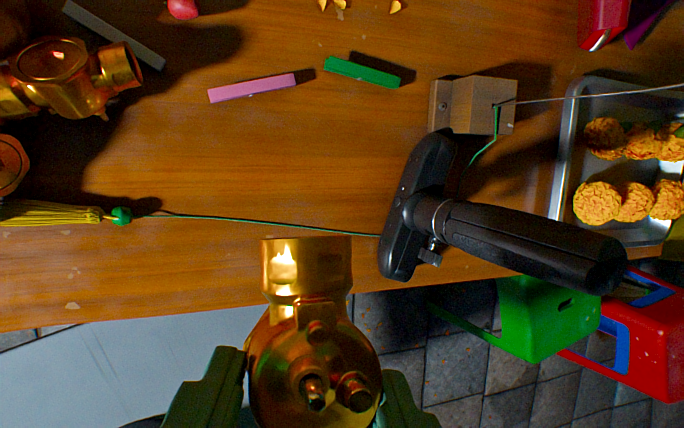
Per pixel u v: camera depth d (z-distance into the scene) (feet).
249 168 1.087
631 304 3.938
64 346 1.359
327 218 1.196
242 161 1.077
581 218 1.475
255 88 1.010
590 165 1.547
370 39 1.141
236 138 1.060
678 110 1.633
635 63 1.545
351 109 1.159
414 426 0.329
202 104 1.016
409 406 0.359
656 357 3.648
